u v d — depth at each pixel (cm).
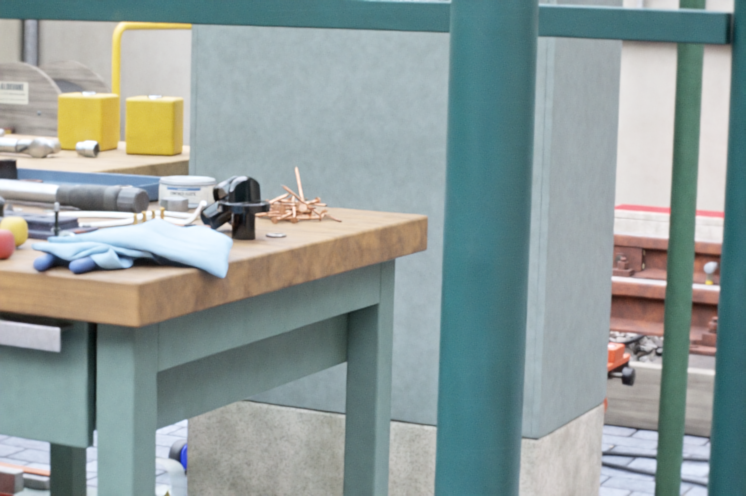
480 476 148.7
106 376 184.3
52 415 188.1
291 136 284.9
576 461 289.6
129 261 185.7
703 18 217.9
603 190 289.6
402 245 230.3
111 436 184.9
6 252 187.8
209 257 186.5
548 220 268.1
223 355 207.8
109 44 1026.6
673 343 288.8
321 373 287.6
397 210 278.5
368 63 277.7
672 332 288.6
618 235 651.8
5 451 456.6
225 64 288.5
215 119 290.4
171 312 182.4
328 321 230.7
